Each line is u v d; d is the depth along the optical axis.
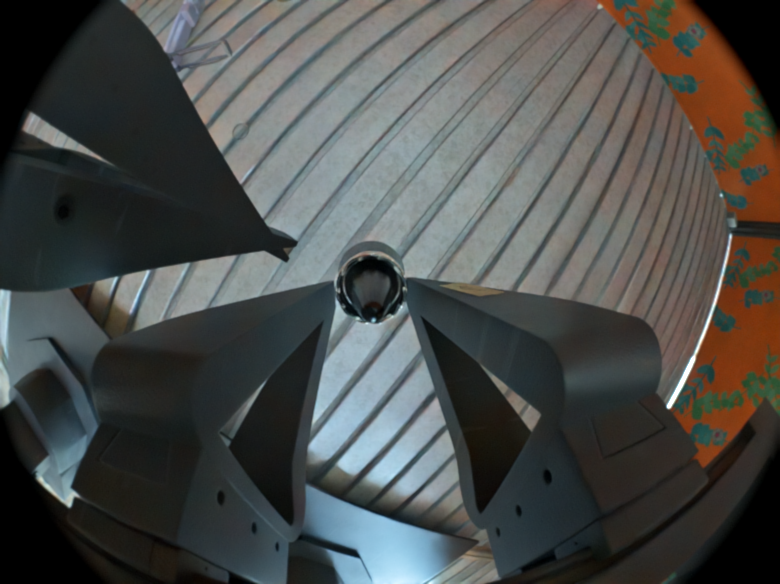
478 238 0.285
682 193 0.339
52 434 0.138
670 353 0.376
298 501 0.054
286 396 0.066
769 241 0.269
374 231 0.268
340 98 0.245
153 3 0.166
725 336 0.343
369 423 0.296
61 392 0.181
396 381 0.303
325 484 0.295
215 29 0.204
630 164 0.309
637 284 0.334
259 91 0.230
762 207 0.265
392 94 0.252
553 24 0.265
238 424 0.270
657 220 0.331
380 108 0.252
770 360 0.206
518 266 0.296
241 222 0.056
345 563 0.280
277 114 0.237
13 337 0.163
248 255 0.252
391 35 0.252
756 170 0.233
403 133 0.259
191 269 0.254
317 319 0.079
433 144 0.277
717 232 0.379
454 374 0.072
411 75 0.252
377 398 0.290
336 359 0.278
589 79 0.283
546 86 0.275
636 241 0.325
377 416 0.294
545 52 0.269
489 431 0.060
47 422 0.137
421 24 0.243
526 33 0.261
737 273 0.358
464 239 0.291
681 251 0.351
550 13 0.261
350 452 0.294
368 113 0.251
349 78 0.243
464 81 0.261
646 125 0.309
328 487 0.296
